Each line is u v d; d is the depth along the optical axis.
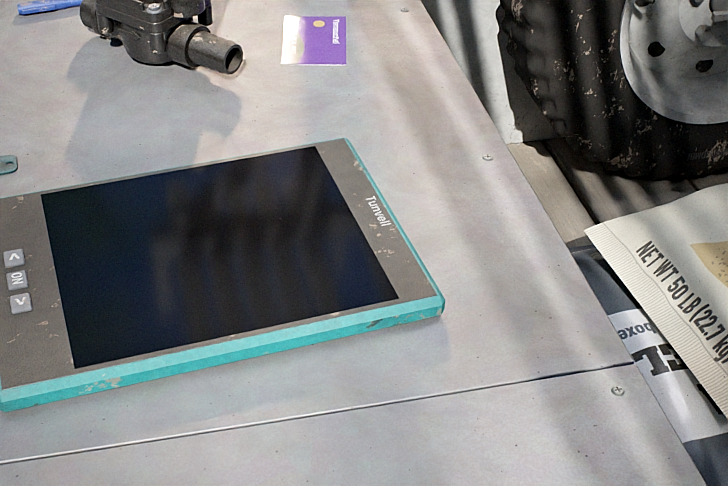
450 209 0.759
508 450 0.591
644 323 1.286
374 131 0.835
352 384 0.628
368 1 1.005
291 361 0.641
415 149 0.817
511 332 0.664
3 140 0.817
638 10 1.527
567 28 1.437
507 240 0.734
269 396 0.619
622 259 1.347
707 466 1.165
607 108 1.534
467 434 0.600
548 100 1.532
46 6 0.973
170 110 0.854
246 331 0.637
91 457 0.582
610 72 1.499
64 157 0.801
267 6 0.994
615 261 1.349
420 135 0.832
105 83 0.884
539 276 0.705
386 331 0.663
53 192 0.739
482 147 0.820
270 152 0.781
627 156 1.596
